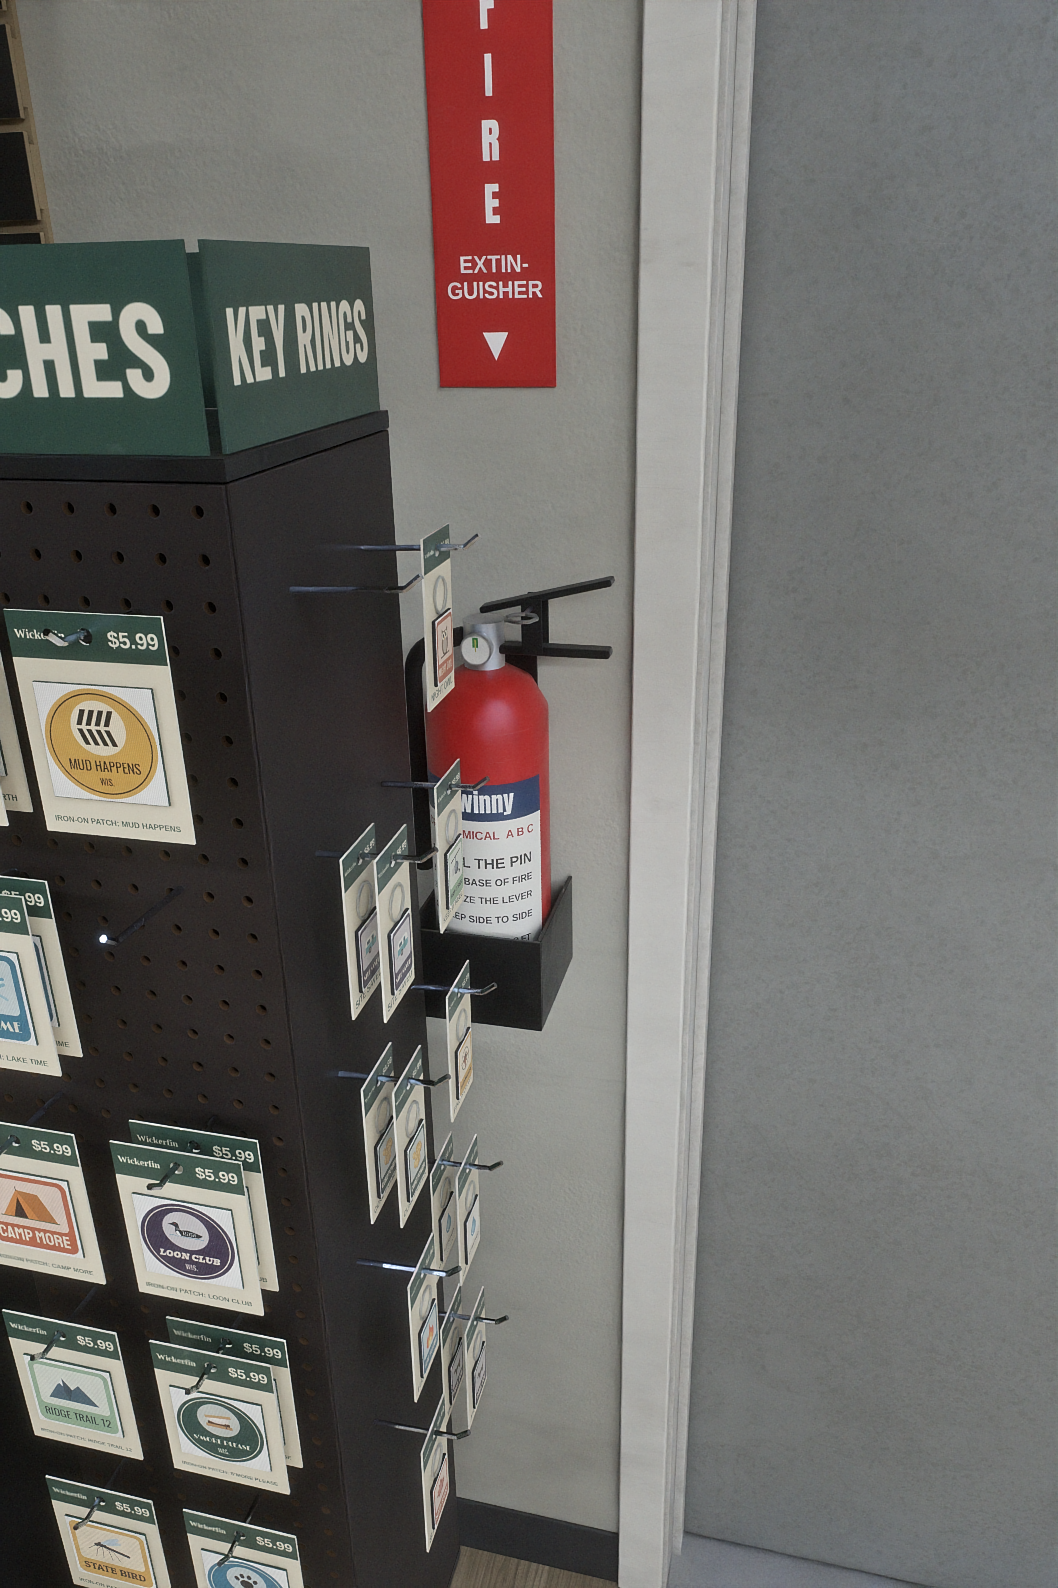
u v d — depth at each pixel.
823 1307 1.398
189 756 0.679
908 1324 1.377
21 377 0.616
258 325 0.633
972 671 1.070
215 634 0.644
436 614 0.793
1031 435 0.984
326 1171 0.817
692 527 0.993
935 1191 1.297
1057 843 1.113
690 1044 1.231
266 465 0.649
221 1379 0.811
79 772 0.637
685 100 0.873
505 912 1.062
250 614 0.645
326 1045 0.799
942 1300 1.352
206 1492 0.952
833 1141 1.304
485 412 1.010
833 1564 1.563
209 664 0.652
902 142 0.926
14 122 1.006
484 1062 1.282
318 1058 0.787
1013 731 1.082
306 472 0.698
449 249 0.961
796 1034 1.263
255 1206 0.769
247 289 0.618
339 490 0.747
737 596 1.096
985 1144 1.258
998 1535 1.471
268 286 0.640
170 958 0.742
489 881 1.048
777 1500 1.542
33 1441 1.174
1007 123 0.905
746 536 1.073
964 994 1.196
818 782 1.147
